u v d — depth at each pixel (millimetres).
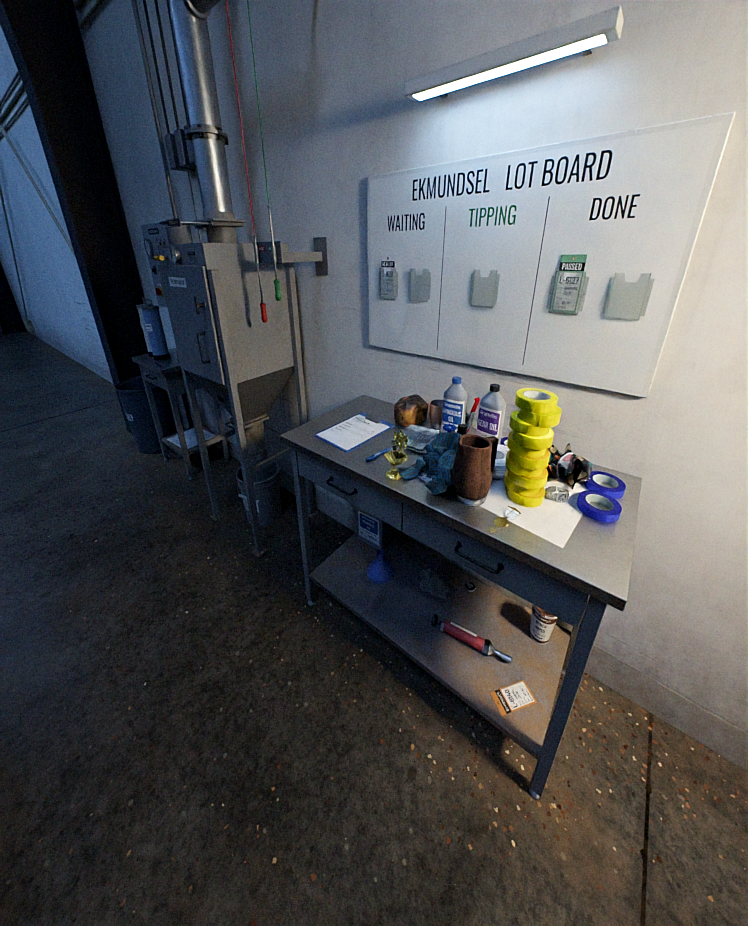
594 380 1240
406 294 1620
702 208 955
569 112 1082
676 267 1021
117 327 3569
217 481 3043
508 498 1156
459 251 1407
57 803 1269
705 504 1156
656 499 1241
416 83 1201
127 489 2958
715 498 1135
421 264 1528
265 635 1814
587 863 1128
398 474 1268
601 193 1078
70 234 3182
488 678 1408
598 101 1033
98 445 3649
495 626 1601
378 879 1105
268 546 2362
